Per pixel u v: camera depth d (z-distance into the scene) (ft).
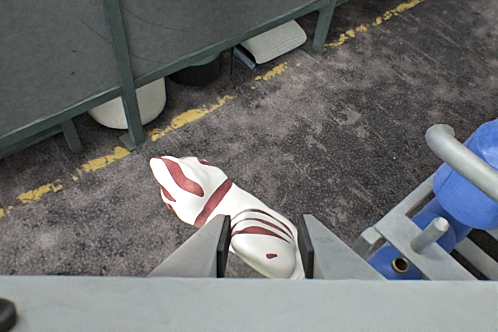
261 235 0.429
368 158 5.416
